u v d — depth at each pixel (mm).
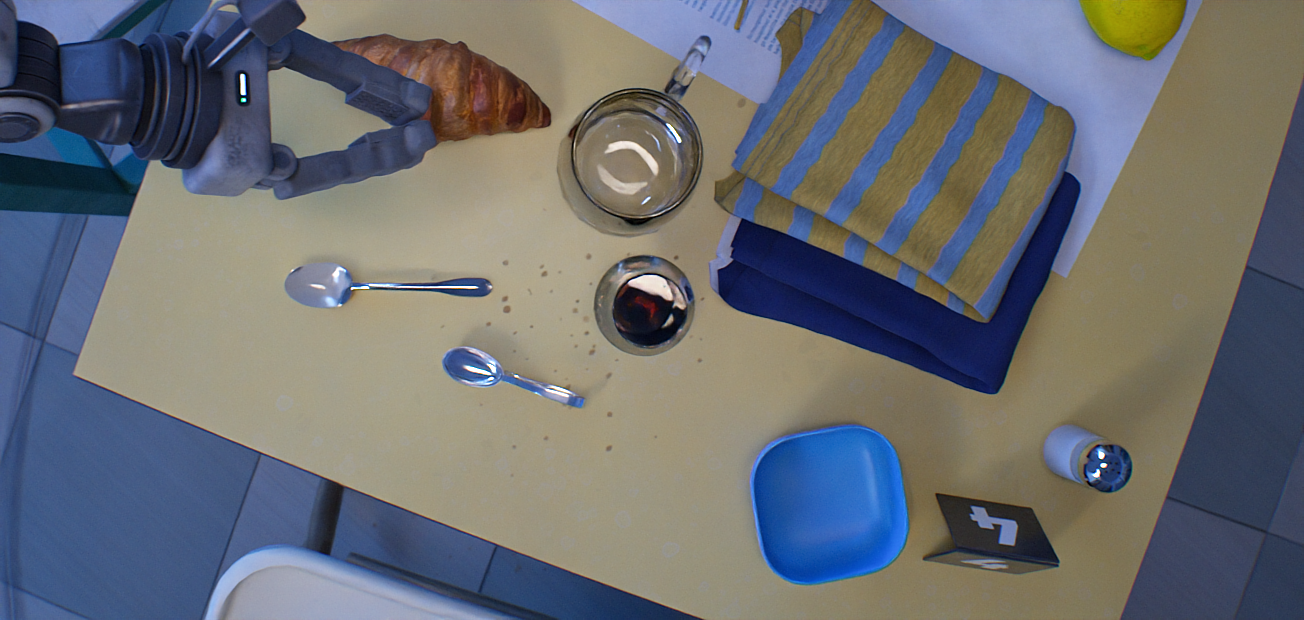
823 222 928
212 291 952
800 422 945
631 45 961
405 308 951
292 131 958
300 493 1680
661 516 942
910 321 916
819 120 932
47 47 652
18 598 1672
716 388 947
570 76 960
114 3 1004
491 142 957
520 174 956
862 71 934
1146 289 950
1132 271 950
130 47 676
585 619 1670
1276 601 1665
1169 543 1671
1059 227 926
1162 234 952
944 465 943
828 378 947
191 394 948
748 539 941
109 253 1698
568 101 959
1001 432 944
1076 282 950
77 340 1692
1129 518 940
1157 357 947
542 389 921
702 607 938
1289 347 1685
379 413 947
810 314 922
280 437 946
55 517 1678
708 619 937
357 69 764
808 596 938
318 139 958
